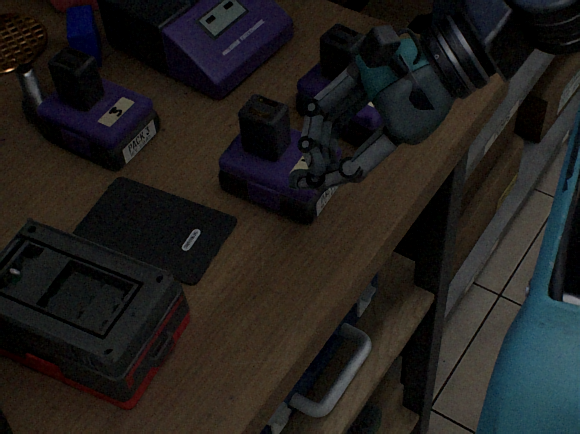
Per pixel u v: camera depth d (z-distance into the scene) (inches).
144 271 29.59
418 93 25.95
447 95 26.30
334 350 47.46
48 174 36.21
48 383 30.18
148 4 38.26
